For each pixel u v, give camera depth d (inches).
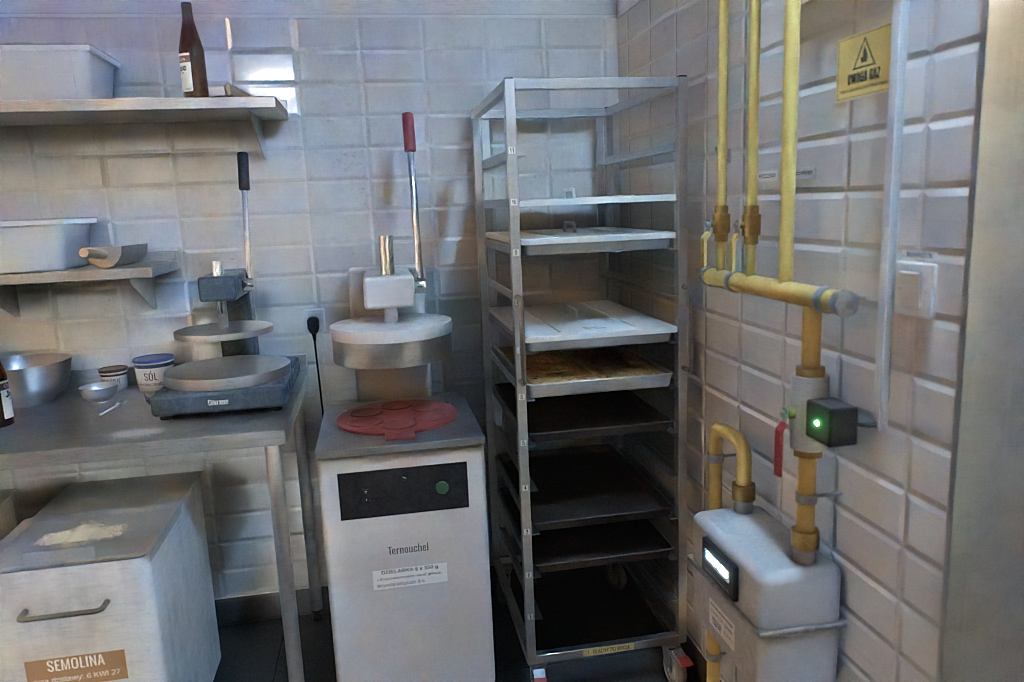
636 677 89.09
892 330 50.56
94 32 89.06
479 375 104.70
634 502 88.08
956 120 43.77
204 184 94.10
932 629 48.84
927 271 46.46
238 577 103.52
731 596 60.04
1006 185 42.83
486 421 103.11
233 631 102.44
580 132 101.39
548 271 103.91
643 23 90.68
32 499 96.91
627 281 94.53
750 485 66.59
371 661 82.08
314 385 100.86
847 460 56.59
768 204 65.17
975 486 46.02
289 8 92.37
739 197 70.21
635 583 108.75
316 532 104.40
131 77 90.58
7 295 89.93
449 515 80.78
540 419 88.30
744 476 66.31
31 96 79.50
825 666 58.19
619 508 86.55
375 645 81.84
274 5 92.02
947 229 45.07
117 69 90.16
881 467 52.73
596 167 102.60
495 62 97.84
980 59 41.57
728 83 70.71
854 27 52.17
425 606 82.10
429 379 96.75
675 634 86.41
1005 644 48.57
